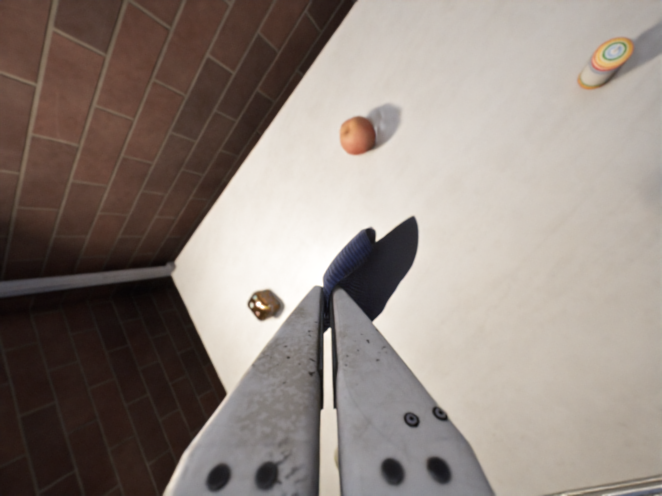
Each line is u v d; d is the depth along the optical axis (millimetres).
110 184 669
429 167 509
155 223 872
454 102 480
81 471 733
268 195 727
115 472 776
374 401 66
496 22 441
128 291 1104
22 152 512
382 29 538
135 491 780
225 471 51
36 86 448
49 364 821
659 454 378
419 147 516
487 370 482
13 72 420
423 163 515
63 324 906
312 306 113
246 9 531
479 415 494
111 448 801
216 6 499
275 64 660
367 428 59
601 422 407
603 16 377
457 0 467
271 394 68
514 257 450
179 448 915
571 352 420
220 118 695
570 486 432
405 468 51
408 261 271
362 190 584
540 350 440
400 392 69
